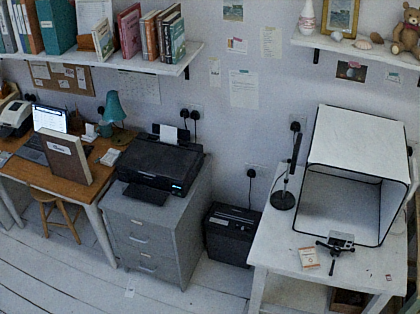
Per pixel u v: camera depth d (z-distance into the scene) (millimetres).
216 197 2372
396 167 1310
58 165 1843
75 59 1620
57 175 1912
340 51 1297
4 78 2385
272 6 1475
